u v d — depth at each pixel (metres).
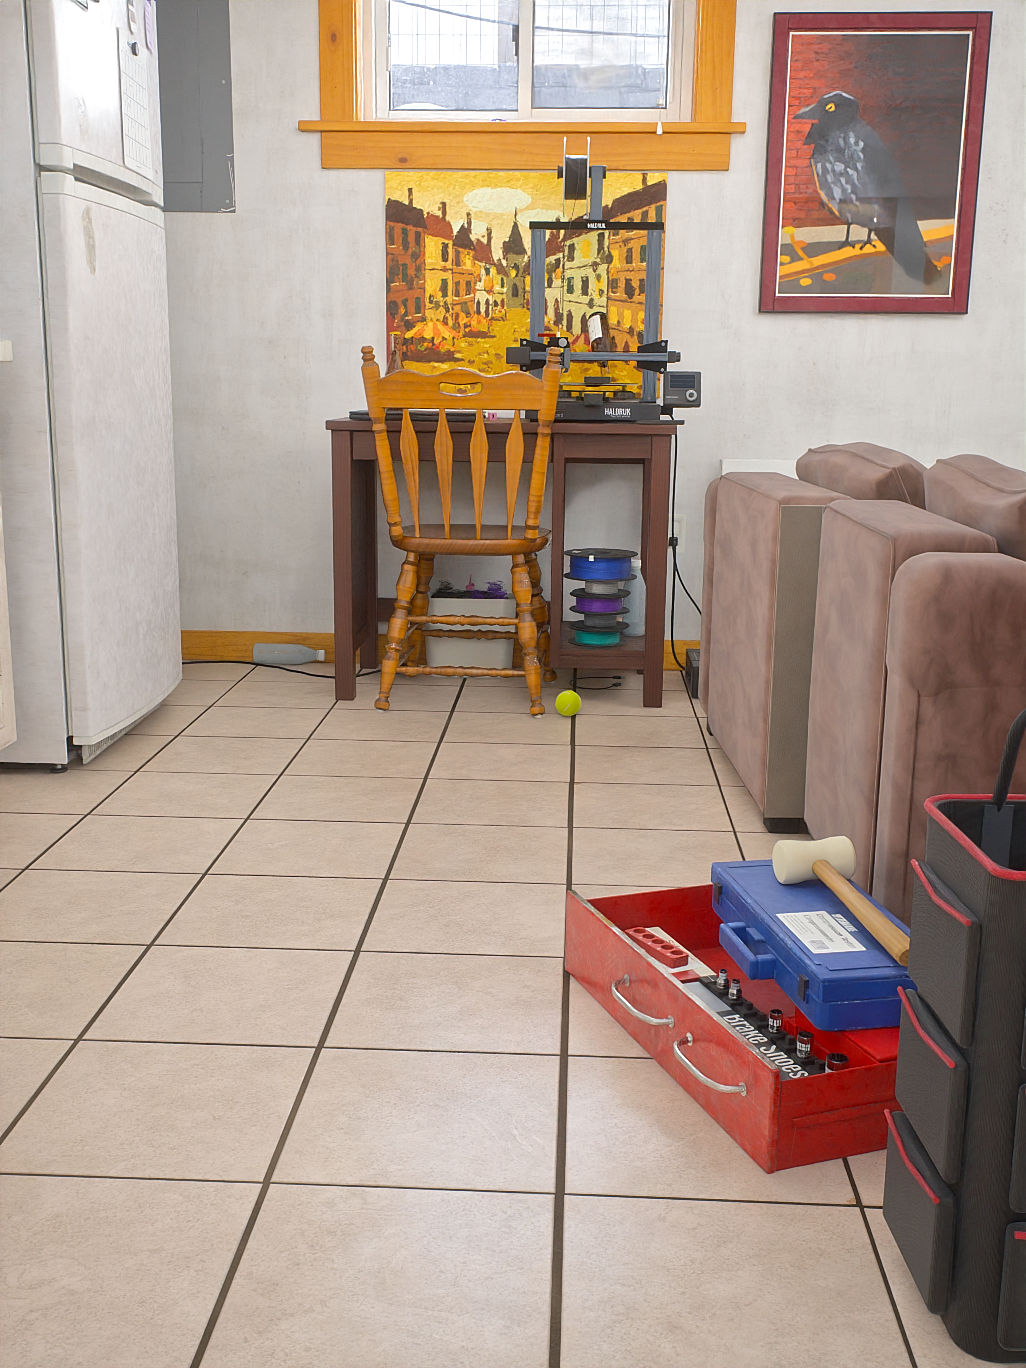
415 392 3.505
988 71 3.884
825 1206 1.508
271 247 4.075
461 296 4.058
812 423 4.106
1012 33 3.861
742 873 1.994
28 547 2.962
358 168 4.006
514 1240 1.441
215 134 4.011
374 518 4.141
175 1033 1.883
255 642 4.310
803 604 2.603
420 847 2.636
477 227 4.015
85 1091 1.729
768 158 3.930
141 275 3.235
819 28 3.859
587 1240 1.443
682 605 4.238
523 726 3.561
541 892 2.413
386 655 3.682
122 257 3.102
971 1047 1.235
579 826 2.771
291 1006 1.967
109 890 2.399
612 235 4.002
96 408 2.993
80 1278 1.374
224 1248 1.423
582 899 2.033
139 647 3.282
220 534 4.260
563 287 4.039
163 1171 1.559
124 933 2.216
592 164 3.966
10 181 2.806
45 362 2.889
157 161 3.387
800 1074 1.679
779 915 1.838
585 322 4.057
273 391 4.162
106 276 3.016
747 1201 1.517
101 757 3.227
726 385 4.095
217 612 4.312
